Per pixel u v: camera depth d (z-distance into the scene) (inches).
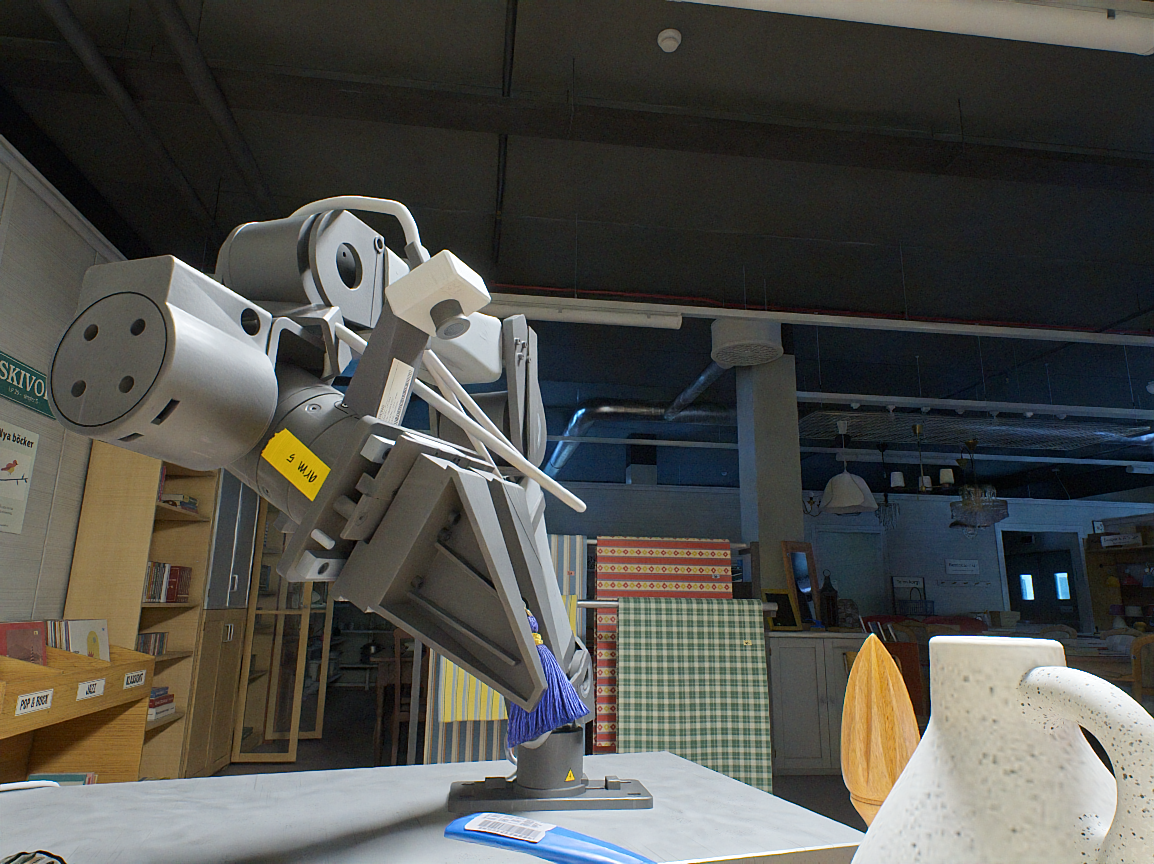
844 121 150.67
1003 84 139.58
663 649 97.33
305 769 189.28
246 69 138.67
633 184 174.24
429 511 11.66
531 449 22.97
